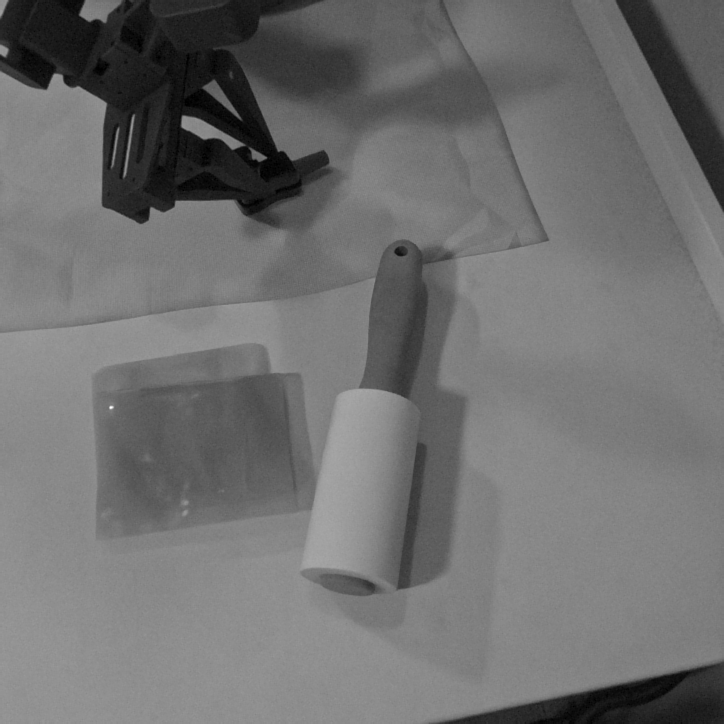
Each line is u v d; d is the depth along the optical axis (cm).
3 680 38.0
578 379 48.0
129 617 39.7
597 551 42.8
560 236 53.4
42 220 51.4
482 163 56.0
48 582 40.3
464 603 41.0
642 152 57.4
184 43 36.7
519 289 51.0
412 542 42.5
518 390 47.4
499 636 40.3
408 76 60.0
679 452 46.0
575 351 49.0
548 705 123.4
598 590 41.8
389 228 52.7
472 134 57.4
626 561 42.6
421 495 43.8
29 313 47.8
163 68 40.0
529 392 47.4
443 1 64.8
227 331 48.2
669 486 44.9
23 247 50.2
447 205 54.0
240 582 40.9
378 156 55.9
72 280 49.2
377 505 38.2
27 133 55.0
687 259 53.1
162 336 47.8
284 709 38.1
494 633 40.4
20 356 46.5
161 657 38.9
